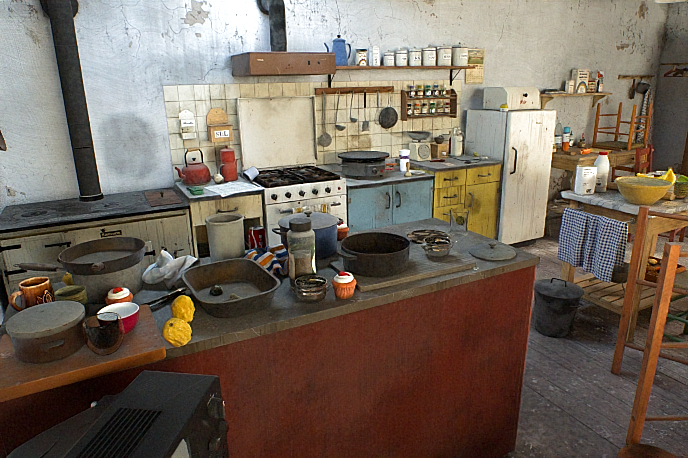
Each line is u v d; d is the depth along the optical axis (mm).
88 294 1431
